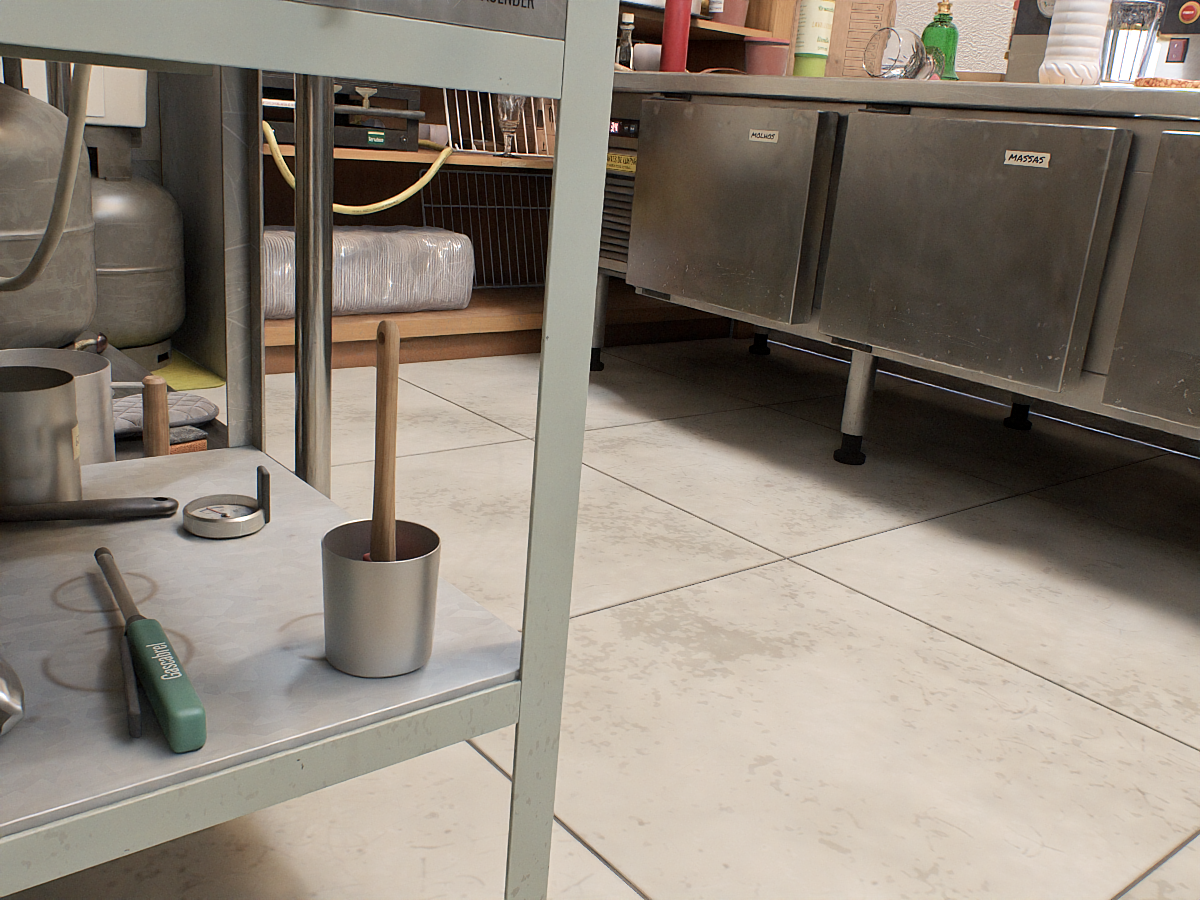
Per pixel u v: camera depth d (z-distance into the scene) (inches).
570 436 25.39
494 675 26.30
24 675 24.51
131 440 52.31
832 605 56.96
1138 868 37.71
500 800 38.39
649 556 61.31
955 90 66.14
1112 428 98.42
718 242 80.68
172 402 55.30
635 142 94.47
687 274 83.67
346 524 26.74
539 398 24.55
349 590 24.90
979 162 63.50
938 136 65.37
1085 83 62.93
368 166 112.12
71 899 32.03
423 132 106.63
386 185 114.00
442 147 101.58
